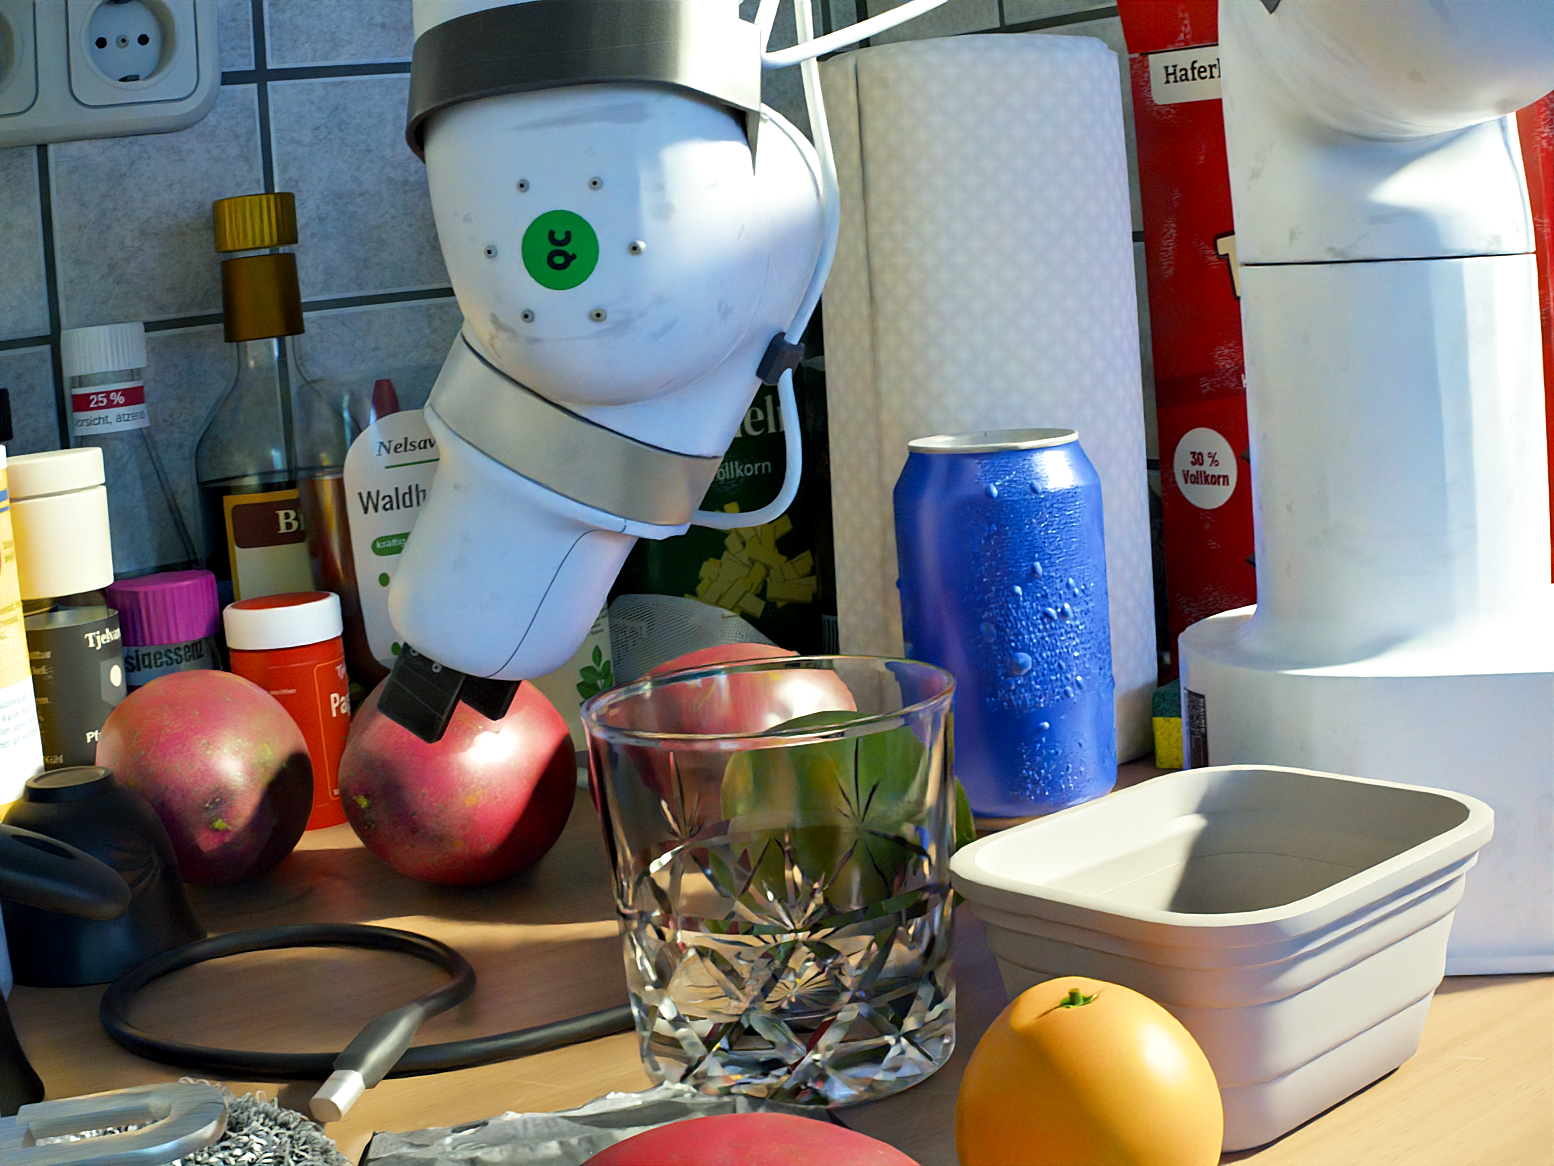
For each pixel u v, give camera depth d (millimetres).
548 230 460
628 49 445
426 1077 491
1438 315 493
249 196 787
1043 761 650
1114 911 396
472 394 527
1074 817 467
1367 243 493
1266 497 532
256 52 839
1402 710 489
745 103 457
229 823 627
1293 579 525
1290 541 524
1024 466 640
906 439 718
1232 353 767
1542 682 478
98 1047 521
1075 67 690
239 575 793
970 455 643
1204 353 777
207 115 829
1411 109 432
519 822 624
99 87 789
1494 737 484
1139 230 899
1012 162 690
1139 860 478
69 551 689
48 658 691
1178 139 768
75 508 689
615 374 473
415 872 622
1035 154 690
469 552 530
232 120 836
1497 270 495
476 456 525
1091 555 652
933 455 650
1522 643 505
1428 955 430
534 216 461
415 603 537
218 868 634
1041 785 651
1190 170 766
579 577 546
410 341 894
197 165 829
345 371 877
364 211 876
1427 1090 429
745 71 459
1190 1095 355
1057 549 642
